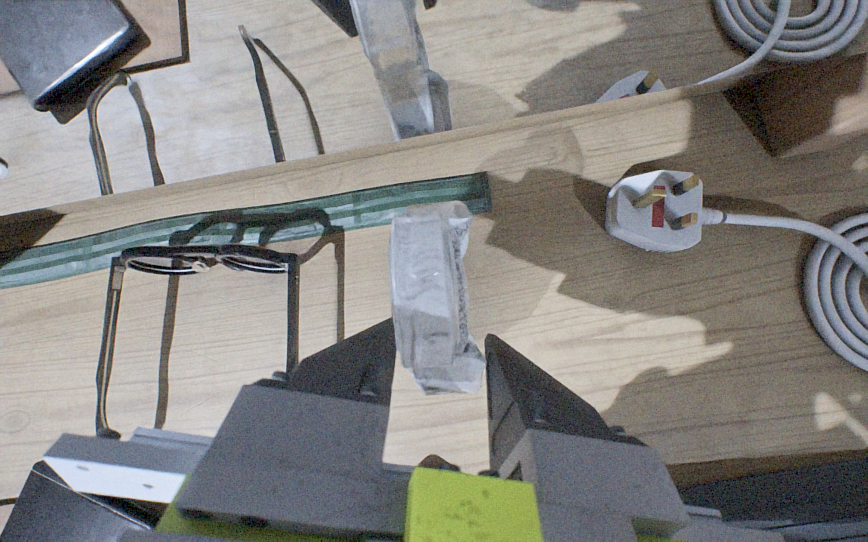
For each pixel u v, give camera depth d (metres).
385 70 0.109
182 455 0.091
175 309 0.258
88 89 0.098
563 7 0.097
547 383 0.136
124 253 0.218
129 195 0.260
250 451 0.086
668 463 0.222
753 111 0.246
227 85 0.105
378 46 0.100
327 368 0.116
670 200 0.219
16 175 0.133
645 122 0.251
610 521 0.089
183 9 0.080
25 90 0.095
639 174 0.246
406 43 0.100
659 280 0.236
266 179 0.266
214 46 0.091
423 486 0.077
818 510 0.211
